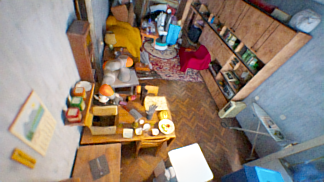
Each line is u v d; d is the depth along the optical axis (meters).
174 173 1.464
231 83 3.339
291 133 2.405
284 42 2.185
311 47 2.177
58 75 1.010
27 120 0.685
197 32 4.759
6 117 0.566
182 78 4.141
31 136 0.718
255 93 3.076
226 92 3.417
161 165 1.632
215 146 2.886
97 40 2.446
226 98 3.366
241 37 2.989
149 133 1.833
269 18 2.421
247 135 3.245
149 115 1.892
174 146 2.615
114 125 1.681
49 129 0.894
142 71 3.654
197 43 4.814
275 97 2.671
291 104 2.415
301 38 2.123
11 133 0.593
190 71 4.534
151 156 2.368
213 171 2.514
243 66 3.088
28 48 0.685
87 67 1.414
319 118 2.068
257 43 2.627
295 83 2.367
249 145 3.173
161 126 1.904
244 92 3.094
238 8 3.088
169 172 1.471
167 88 3.653
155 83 3.644
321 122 2.046
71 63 1.255
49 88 0.891
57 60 0.988
